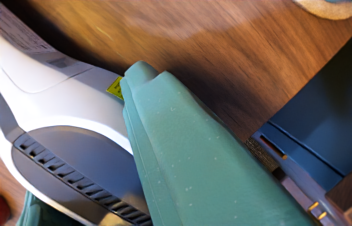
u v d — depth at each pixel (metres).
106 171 0.061
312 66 0.118
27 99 0.055
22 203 0.146
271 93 0.124
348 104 0.152
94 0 0.094
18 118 0.054
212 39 0.108
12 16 0.075
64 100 0.056
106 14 0.098
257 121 0.131
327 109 0.170
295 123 0.194
